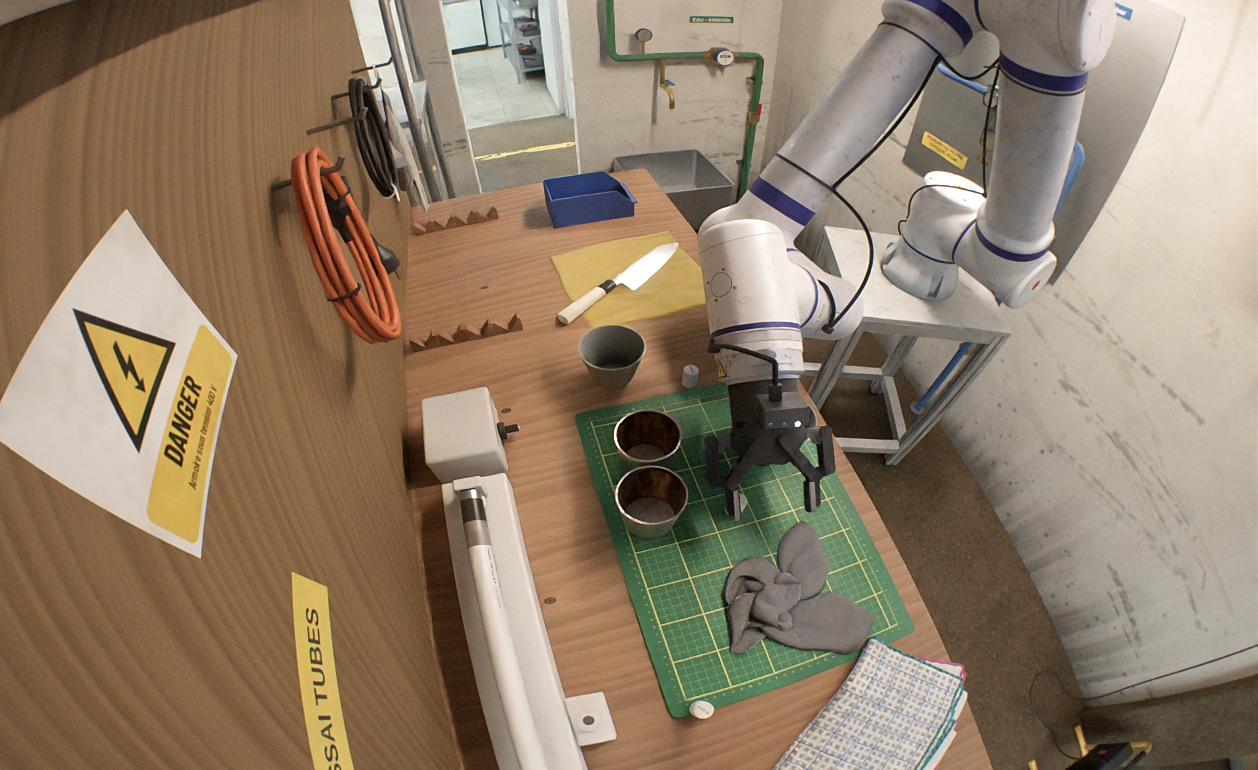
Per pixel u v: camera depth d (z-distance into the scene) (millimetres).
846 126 549
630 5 1600
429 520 605
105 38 137
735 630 493
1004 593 1198
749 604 504
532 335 810
